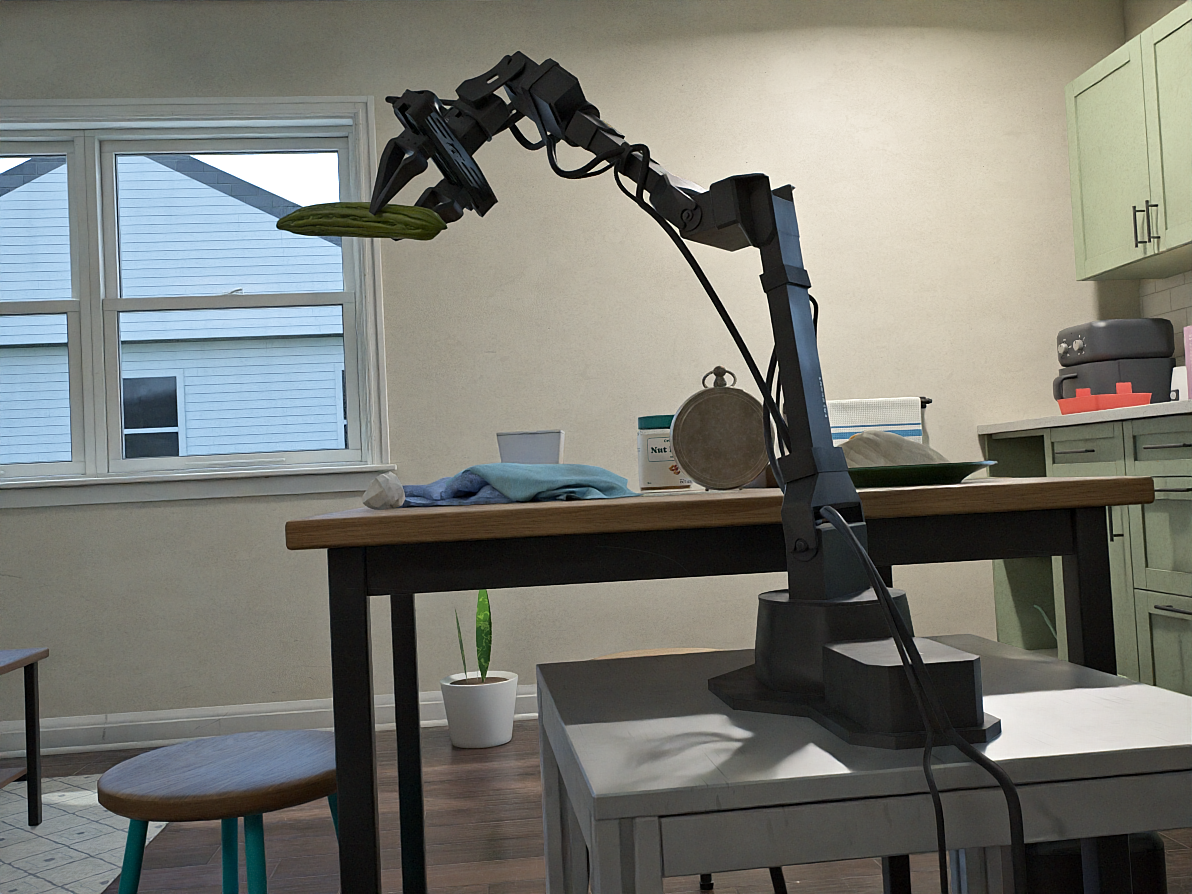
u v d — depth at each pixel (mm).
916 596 3714
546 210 3640
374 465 3512
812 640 853
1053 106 3832
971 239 3783
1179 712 774
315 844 2390
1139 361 3417
